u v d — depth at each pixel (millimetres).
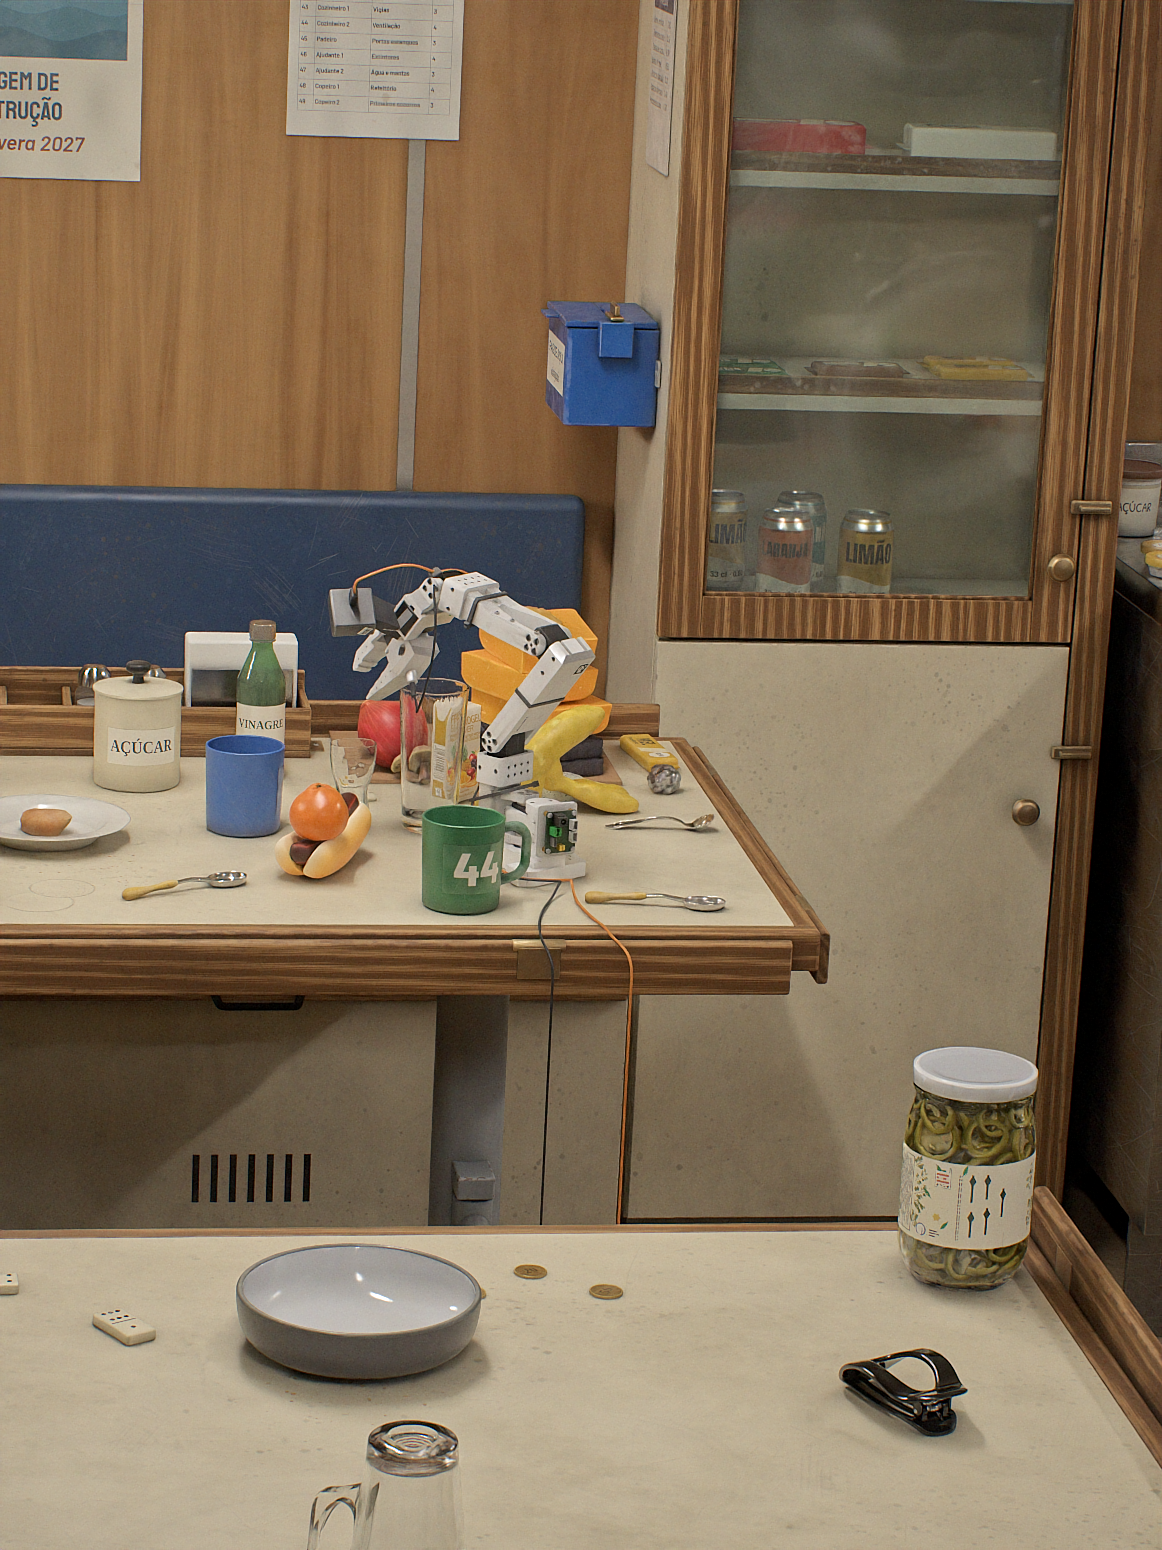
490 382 4975
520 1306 2880
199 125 4842
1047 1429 2714
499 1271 2943
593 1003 4778
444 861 3797
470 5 4852
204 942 3716
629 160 4929
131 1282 2889
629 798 4189
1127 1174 4819
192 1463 2597
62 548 4903
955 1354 2832
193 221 4870
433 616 3983
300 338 4926
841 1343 2842
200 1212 4774
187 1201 4768
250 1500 2547
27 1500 2532
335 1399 2706
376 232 4906
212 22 4813
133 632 4943
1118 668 4874
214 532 4925
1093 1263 2919
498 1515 2543
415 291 4930
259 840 4031
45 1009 4681
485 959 3758
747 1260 2988
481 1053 4156
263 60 4833
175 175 4853
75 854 3951
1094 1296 2905
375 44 4843
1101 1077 4931
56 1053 4696
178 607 4943
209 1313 2840
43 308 4871
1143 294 5069
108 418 4917
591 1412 2705
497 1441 2652
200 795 4187
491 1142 4189
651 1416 2704
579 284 4960
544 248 4942
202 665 4341
